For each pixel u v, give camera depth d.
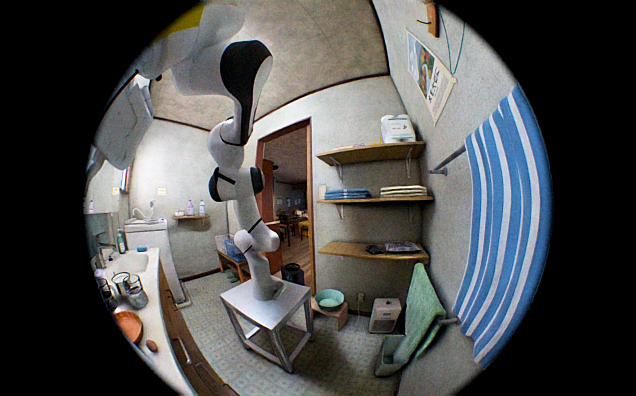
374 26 0.298
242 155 0.367
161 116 0.685
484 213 0.122
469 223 0.240
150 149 0.702
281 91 1.145
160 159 0.889
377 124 0.924
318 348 0.629
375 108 0.917
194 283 1.168
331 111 1.107
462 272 0.231
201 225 1.545
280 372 0.374
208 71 0.074
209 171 1.670
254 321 0.411
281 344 0.397
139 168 0.590
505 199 0.060
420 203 0.802
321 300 1.030
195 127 1.298
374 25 0.287
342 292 1.078
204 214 1.526
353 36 0.446
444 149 0.373
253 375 0.293
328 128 1.127
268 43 0.485
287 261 2.453
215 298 1.040
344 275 1.073
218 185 0.367
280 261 2.075
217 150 0.264
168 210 1.065
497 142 0.058
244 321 0.830
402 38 0.213
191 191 1.407
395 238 0.890
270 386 0.236
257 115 1.531
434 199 0.562
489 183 0.103
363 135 0.985
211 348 0.383
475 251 0.134
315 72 0.902
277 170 4.706
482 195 0.127
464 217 0.272
